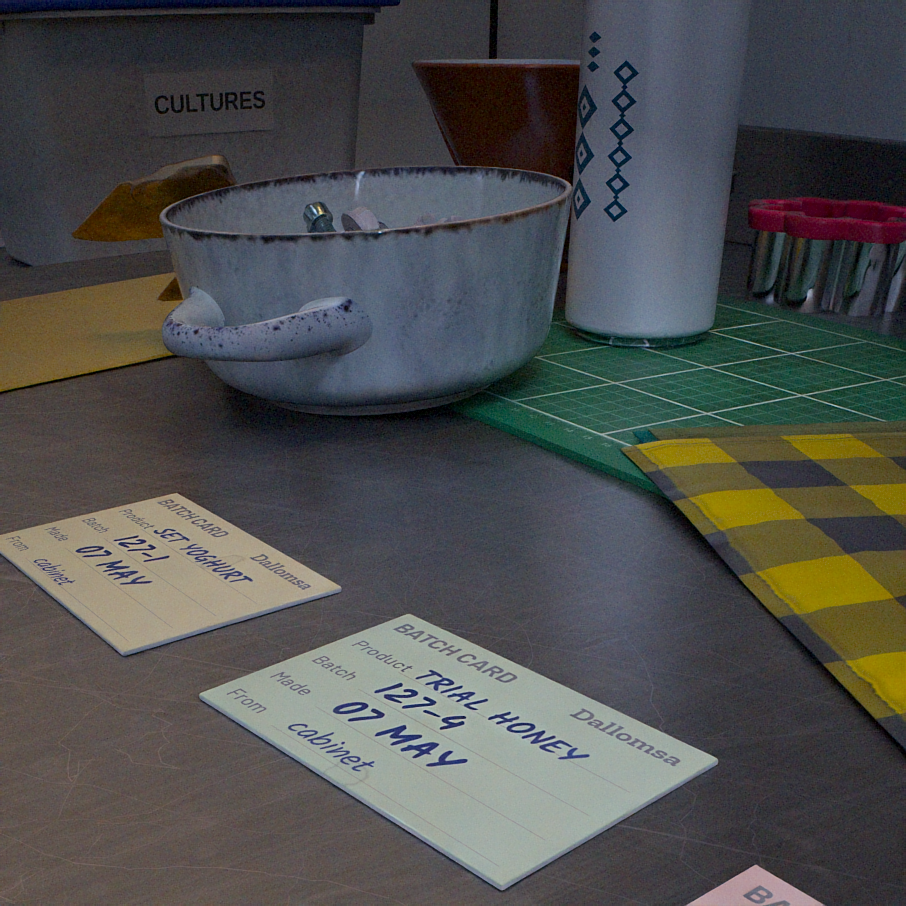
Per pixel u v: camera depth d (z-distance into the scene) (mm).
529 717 239
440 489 357
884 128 722
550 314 422
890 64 703
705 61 430
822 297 573
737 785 221
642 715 243
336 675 254
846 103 737
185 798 218
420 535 325
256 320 386
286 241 361
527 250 383
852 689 248
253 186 460
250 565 305
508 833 206
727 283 641
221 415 425
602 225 472
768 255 581
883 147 654
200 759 229
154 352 498
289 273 369
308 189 471
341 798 218
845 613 276
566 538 323
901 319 569
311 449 390
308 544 320
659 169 451
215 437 403
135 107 791
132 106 790
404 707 242
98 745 234
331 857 203
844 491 338
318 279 368
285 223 473
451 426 411
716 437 384
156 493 356
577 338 512
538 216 379
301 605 288
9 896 194
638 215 462
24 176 815
